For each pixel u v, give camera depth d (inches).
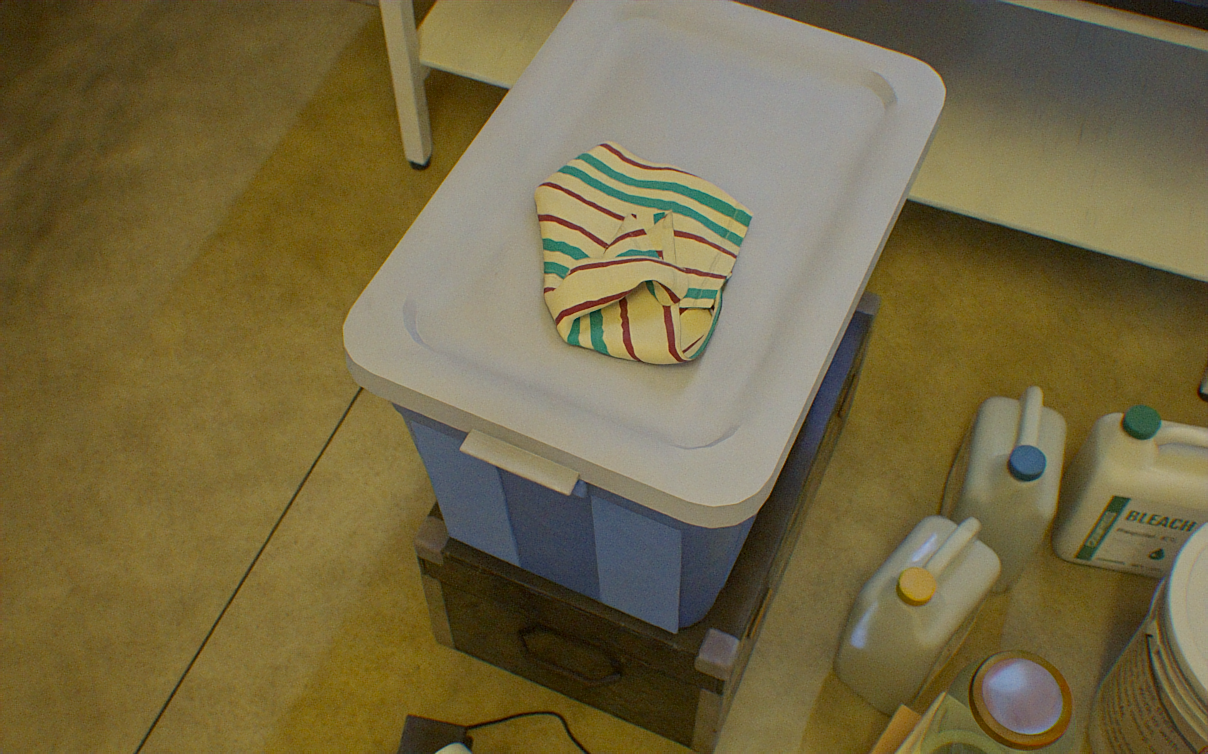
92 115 95.09
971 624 69.08
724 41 59.13
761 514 64.18
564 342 49.71
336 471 78.95
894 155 54.64
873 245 52.05
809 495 72.27
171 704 70.91
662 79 57.53
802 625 73.73
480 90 96.82
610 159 54.13
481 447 47.96
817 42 58.35
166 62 98.17
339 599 74.37
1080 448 80.27
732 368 49.32
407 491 78.24
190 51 98.84
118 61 98.19
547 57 57.66
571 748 69.76
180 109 95.49
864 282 52.01
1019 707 46.99
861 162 55.13
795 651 72.88
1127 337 84.91
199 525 76.88
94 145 93.46
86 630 73.22
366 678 71.81
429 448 54.04
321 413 81.21
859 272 51.26
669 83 57.40
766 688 71.68
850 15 88.19
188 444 79.91
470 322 50.34
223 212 90.12
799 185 54.20
